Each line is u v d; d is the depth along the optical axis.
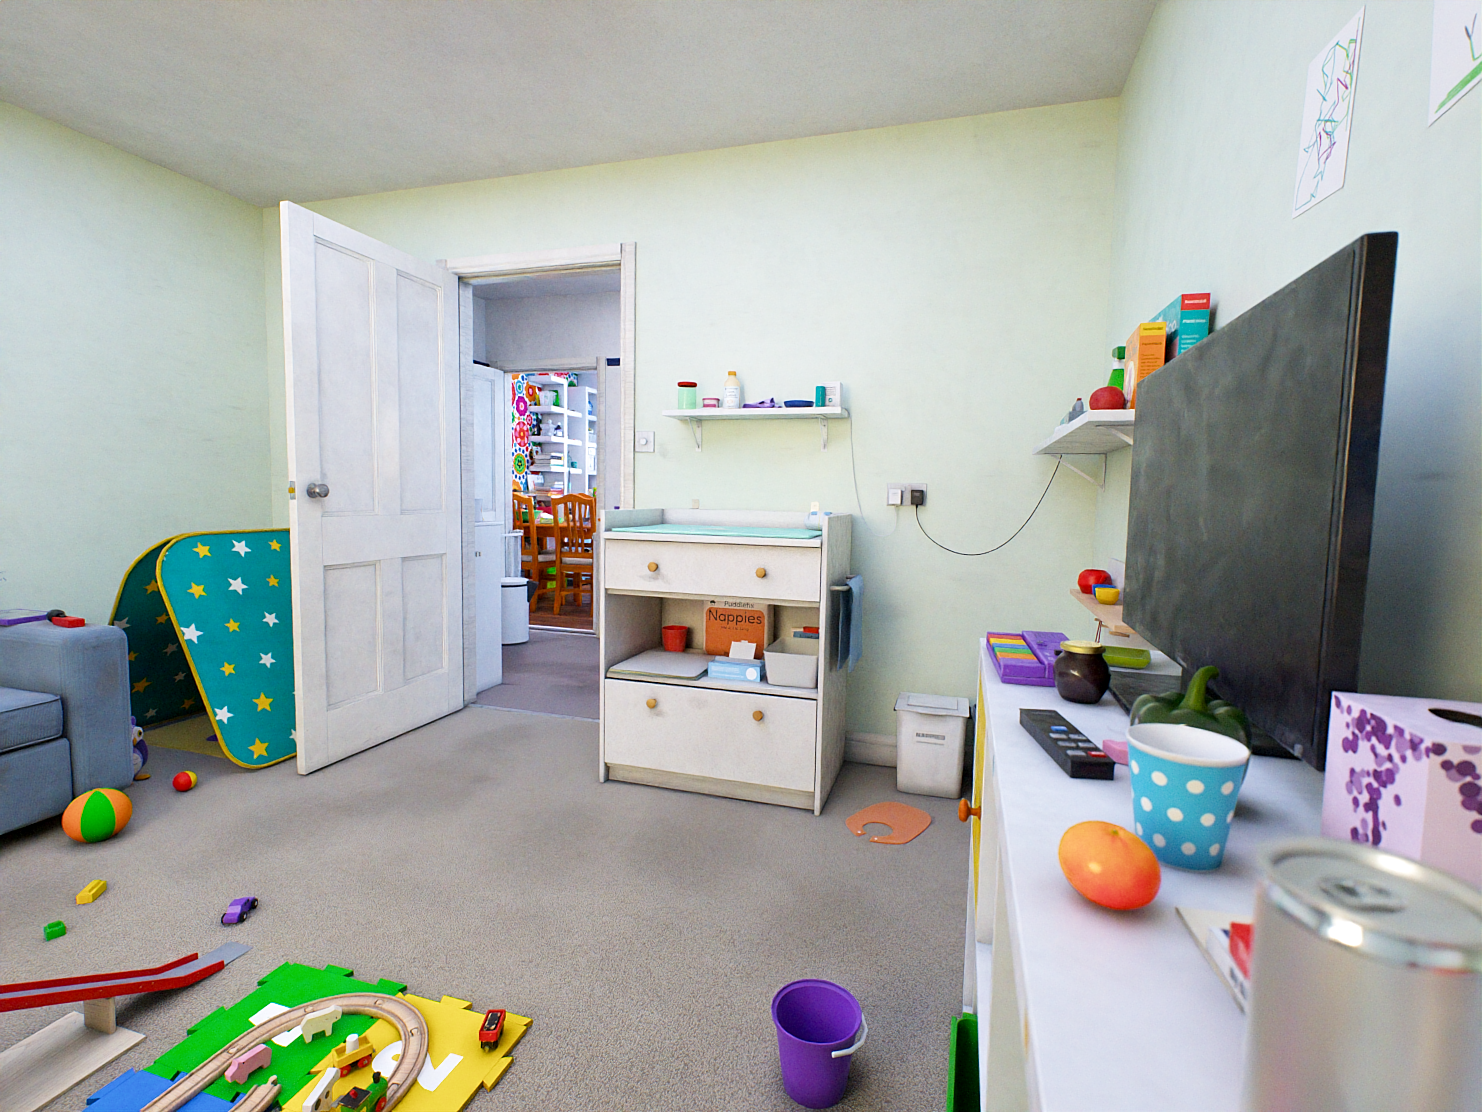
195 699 3.126
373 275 2.714
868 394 2.671
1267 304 0.701
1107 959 0.418
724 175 2.775
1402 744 0.472
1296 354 0.635
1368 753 0.508
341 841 2.067
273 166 3.007
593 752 2.809
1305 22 1.031
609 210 2.928
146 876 1.864
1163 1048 0.351
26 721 1.951
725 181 2.776
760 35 2.084
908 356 2.619
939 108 2.457
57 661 2.049
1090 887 0.460
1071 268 2.440
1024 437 2.521
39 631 2.093
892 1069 1.284
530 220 3.039
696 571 2.355
